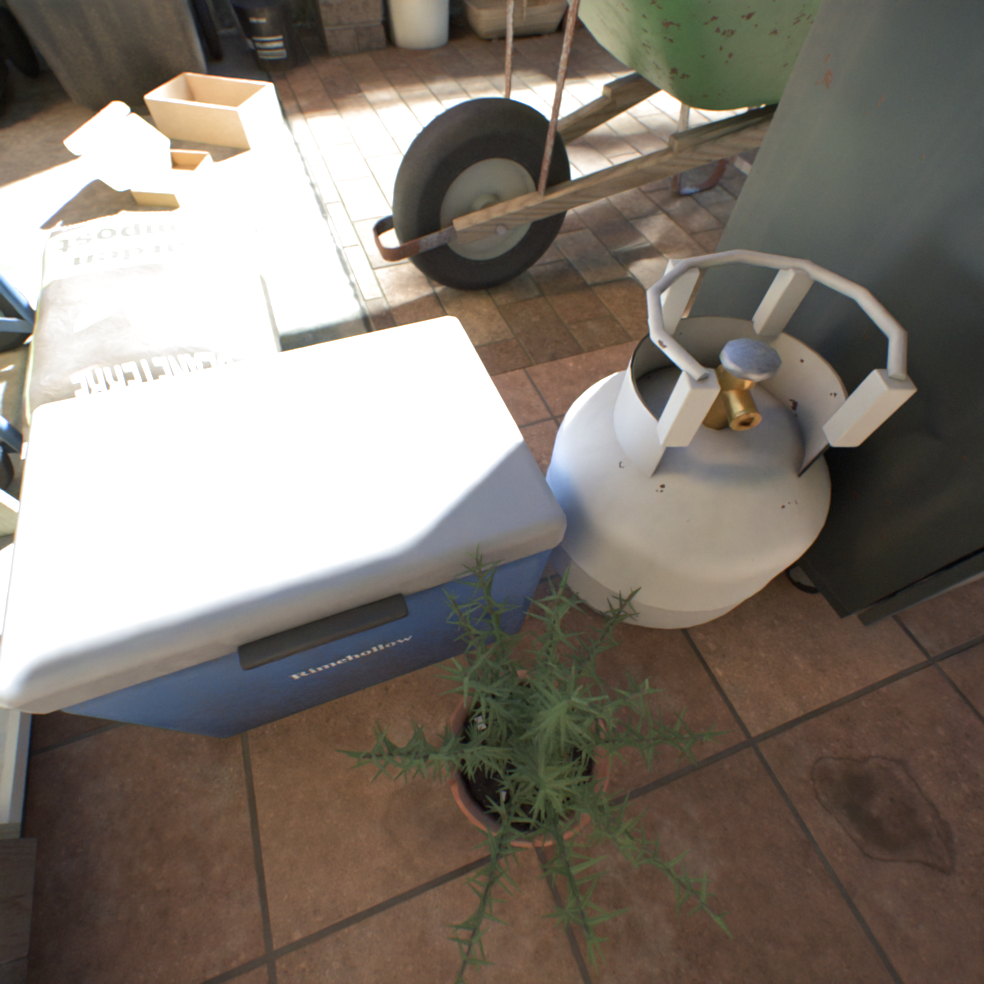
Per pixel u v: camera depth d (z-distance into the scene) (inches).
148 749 25.76
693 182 58.79
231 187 56.86
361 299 46.08
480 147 36.04
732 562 19.79
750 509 19.48
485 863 23.38
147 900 22.46
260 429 19.87
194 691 18.53
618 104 42.72
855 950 21.82
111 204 54.57
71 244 35.07
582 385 40.40
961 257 16.90
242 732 26.01
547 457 36.37
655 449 18.88
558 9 82.33
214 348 30.25
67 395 28.54
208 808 24.39
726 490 19.36
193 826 23.99
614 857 23.52
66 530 17.30
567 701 11.23
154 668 15.73
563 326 44.38
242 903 22.44
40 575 16.38
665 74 32.04
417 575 16.99
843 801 24.83
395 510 17.89
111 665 14.99
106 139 53.22
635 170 37.40
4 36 67.45
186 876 22.95
